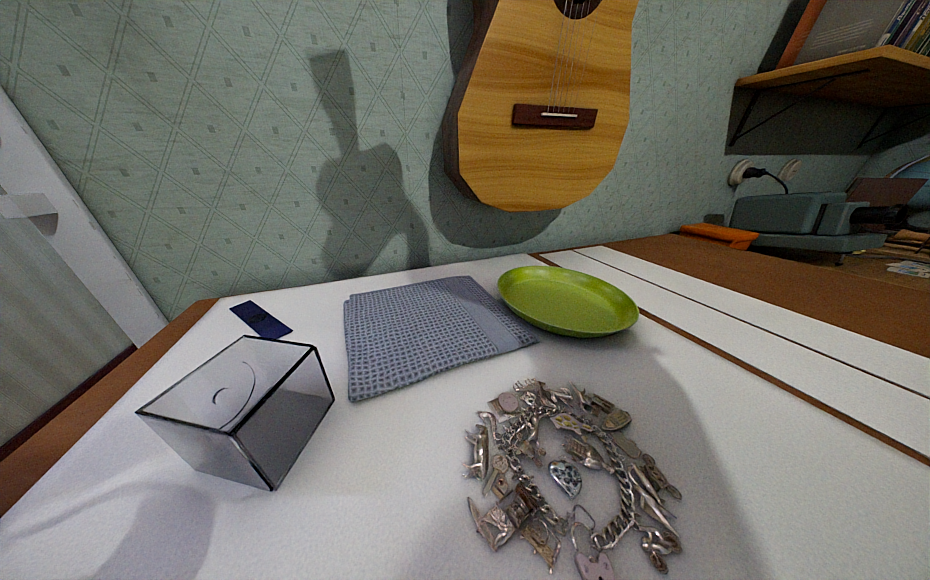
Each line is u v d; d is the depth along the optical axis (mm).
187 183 369
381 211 481
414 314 350
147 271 402
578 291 415
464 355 270
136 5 284
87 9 275
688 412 220
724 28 541
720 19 528
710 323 337
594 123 402
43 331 1004
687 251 607
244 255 438
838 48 503
